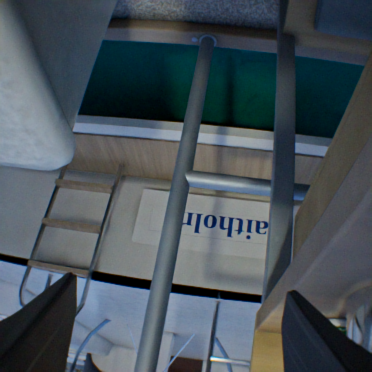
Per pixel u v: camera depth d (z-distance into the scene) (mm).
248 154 1863
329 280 315
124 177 2281
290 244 667
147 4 1087
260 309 573
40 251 1953
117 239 1994
